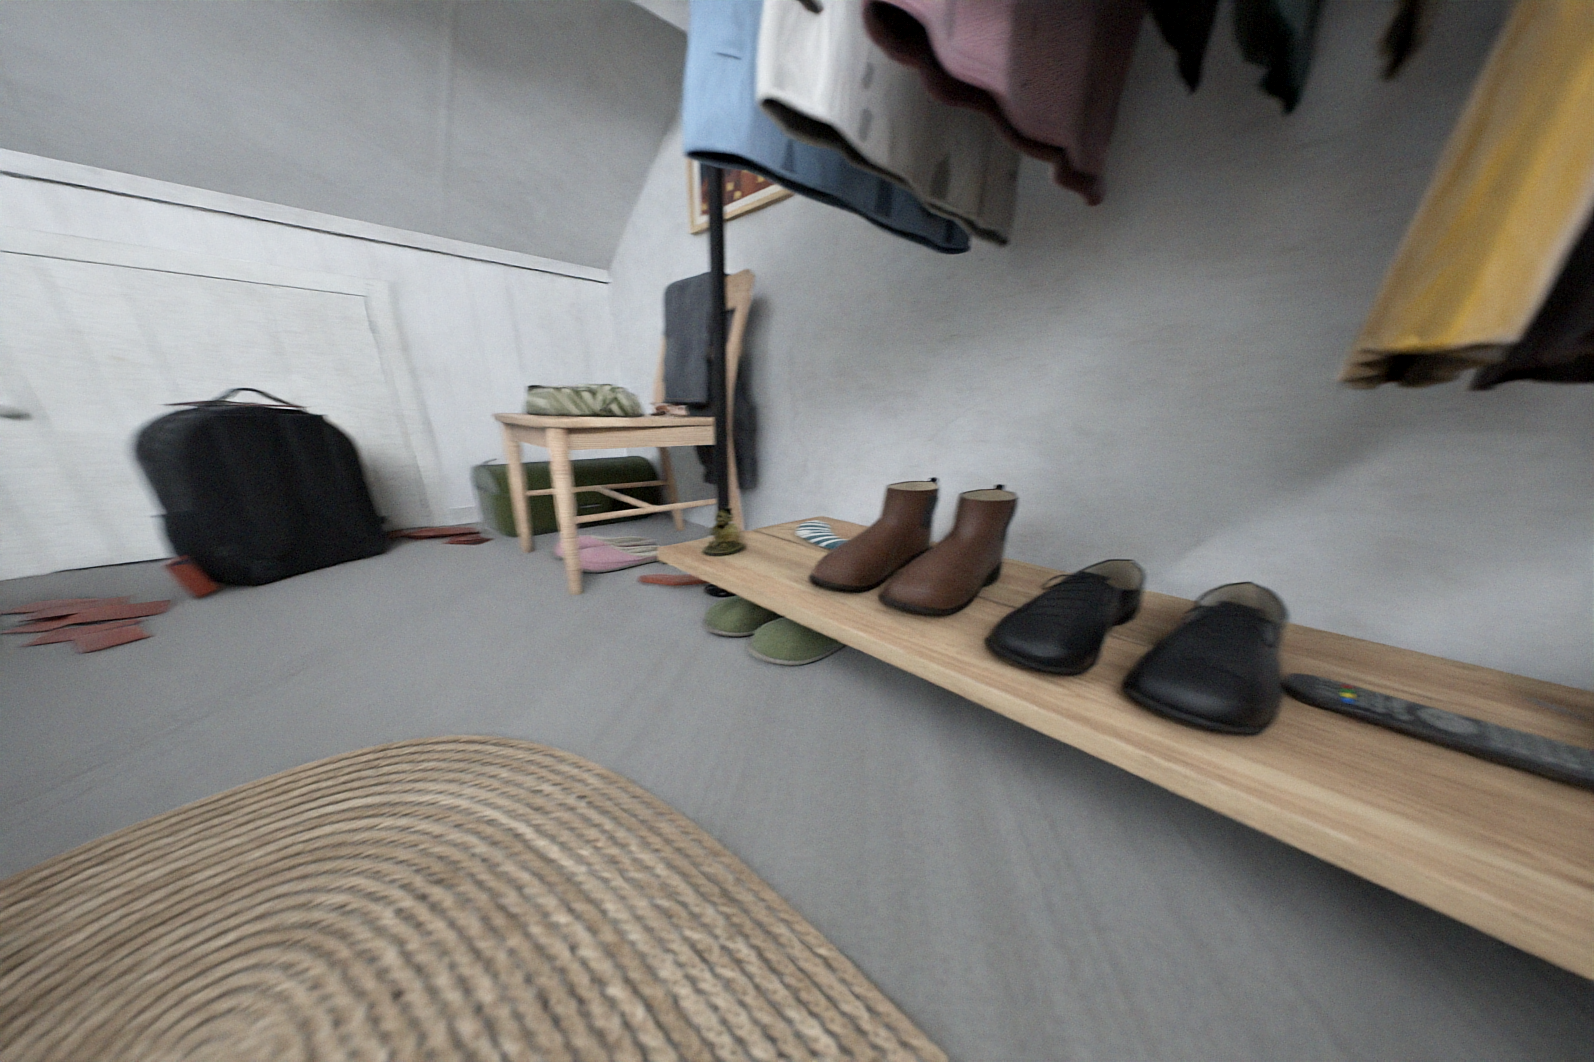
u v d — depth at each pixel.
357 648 0.759
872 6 0.323
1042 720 0.415
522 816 0.455
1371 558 0.558
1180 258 0.607
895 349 0.919
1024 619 0.493
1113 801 0.491
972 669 0.474
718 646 0.789
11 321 0.915
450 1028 0.304
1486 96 0.206
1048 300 0.720
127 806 0.461
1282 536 0.606
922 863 0.420
